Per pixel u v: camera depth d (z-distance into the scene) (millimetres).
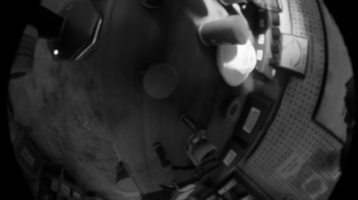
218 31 79
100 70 76
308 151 127
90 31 340
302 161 140
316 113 114
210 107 184
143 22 75
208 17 103
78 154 766
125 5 55
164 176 225
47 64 262
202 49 123
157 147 146
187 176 305
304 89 166
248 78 220
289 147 218
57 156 520
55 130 493
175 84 73
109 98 92
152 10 72
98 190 1176
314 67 106
